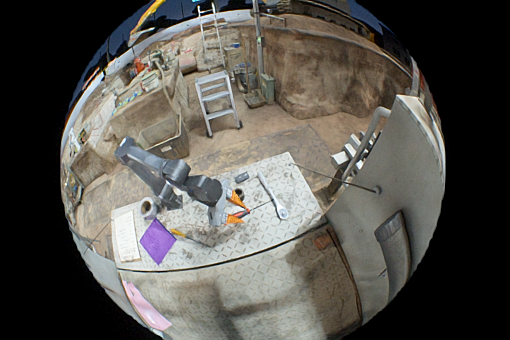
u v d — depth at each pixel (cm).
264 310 43.1
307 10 146.9
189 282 51.5
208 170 189.7
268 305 44.6
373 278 30.5
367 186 35.7
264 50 239.5
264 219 67.6
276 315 40.9
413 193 18.2
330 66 196.4
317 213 66.4
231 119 241.5
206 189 37.8
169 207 72.4
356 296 37.5
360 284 38.5
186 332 30.6
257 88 293.3
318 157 187.3
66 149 135.2
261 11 238.7
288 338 29.8
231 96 194.3
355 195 42.1
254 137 214.7
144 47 420.8
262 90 255.4
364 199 37.8
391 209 26.4
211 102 277.9
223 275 54.1
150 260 56.3
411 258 13.1
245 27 264.7
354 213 44.0
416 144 15.8
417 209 16.3
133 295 39.0
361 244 40.8
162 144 172.3
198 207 72.9
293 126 221.8
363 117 228.0
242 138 215.5
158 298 43.3
